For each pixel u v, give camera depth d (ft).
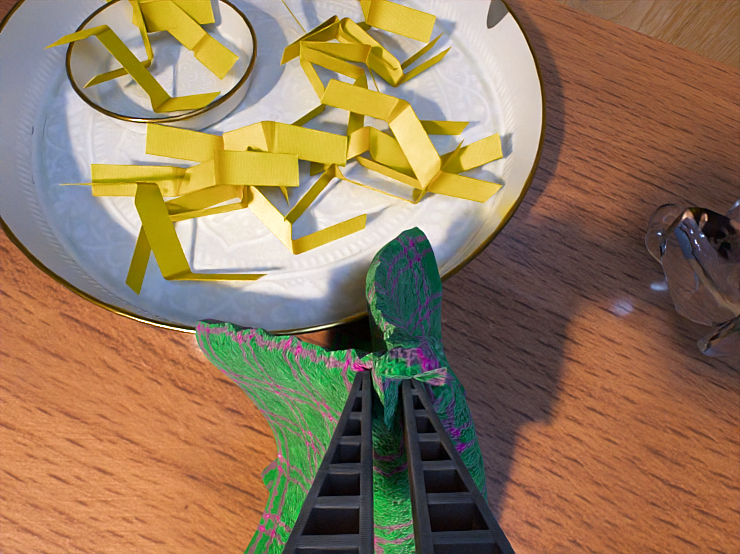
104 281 1.027
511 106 1.238
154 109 1.182
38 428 0.909
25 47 1.151
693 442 0.980
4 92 1.090
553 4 1.496
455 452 0.332
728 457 0.972
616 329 1.070
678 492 0.939
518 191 1.020
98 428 0.917
